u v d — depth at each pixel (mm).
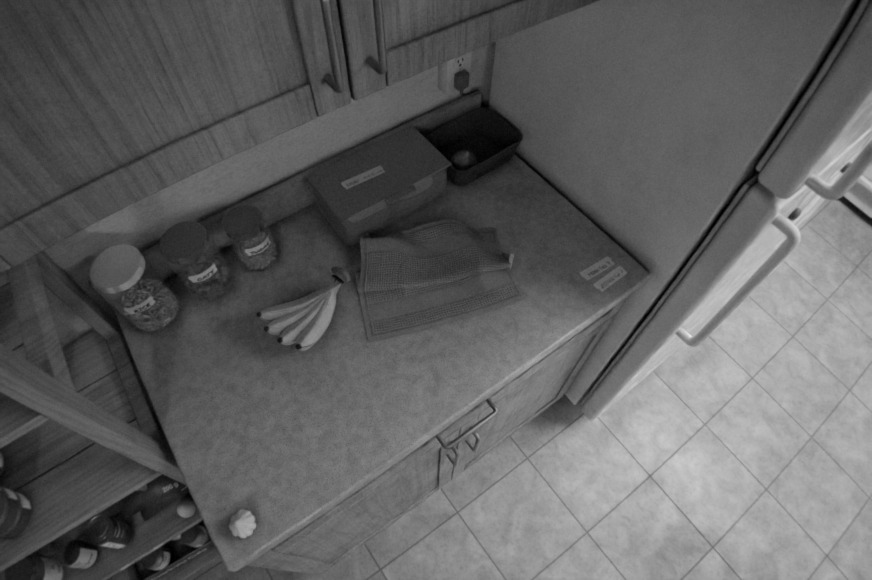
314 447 870
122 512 1096
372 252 1050
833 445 1730
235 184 1036
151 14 425
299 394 922
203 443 872
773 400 1833
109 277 857
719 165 811
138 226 961
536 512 1640
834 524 1579
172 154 535
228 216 987
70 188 493
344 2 528
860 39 536
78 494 863
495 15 672
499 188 1193
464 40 672
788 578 1497
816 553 1532
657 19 766
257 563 898
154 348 971
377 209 1103
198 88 506
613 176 1038
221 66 504
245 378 938
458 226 1085
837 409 1805
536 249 1096
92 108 451
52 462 893
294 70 560
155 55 454
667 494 1662
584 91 983
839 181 678
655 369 1809
